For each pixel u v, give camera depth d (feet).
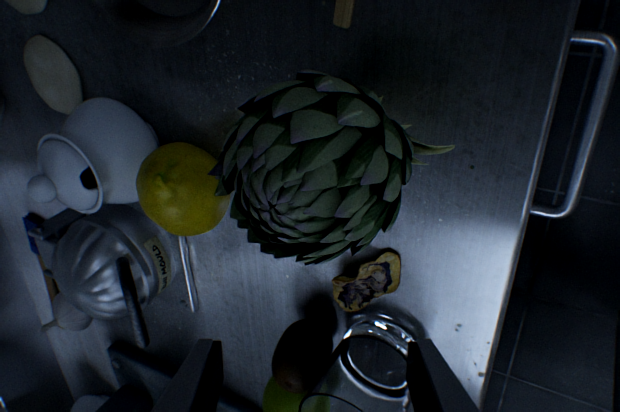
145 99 1.501
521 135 1.033
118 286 1.608
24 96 1.781
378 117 0.889
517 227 1.134
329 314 1.571
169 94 1.445
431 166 1.163
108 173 1.387
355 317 1.522
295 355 1.453
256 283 1.668
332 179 0.815
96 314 1.668
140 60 1.435
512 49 0.964
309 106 0.837
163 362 2.242
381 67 1.105
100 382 2.688
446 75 1.047
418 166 1.178
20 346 2.589
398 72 1.093
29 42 1.611
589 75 3.257
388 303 1.431
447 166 1.144
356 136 0.862
